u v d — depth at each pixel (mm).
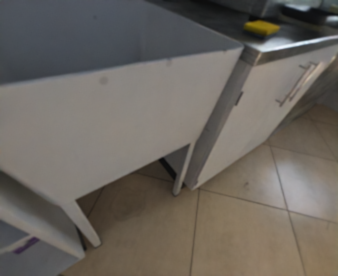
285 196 1164
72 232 689
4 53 512
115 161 416
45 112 229
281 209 1096
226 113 569
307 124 1806
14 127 219
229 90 523
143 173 1147
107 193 1021
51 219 514
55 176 329
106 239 857
